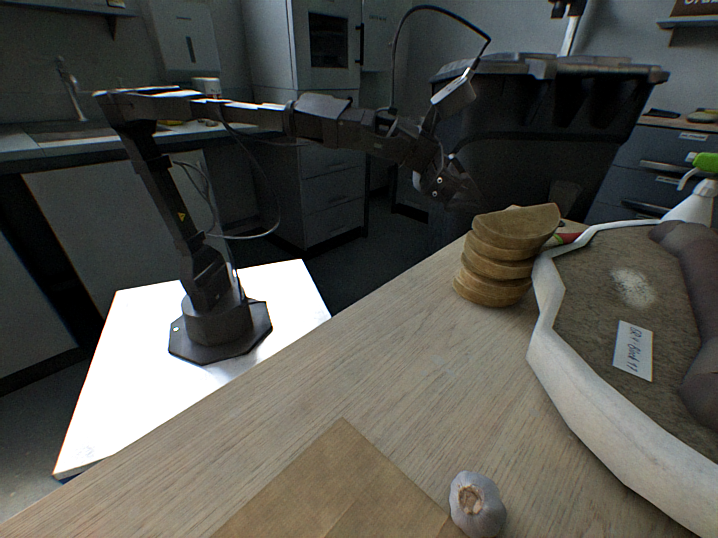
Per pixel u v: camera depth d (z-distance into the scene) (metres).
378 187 3.407
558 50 2.209
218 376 0.588
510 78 0.951
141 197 1.313
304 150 1.820
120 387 0.561
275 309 0.753
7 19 1.269
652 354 0.320
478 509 0.277
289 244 2.263
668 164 1.650
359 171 2.220
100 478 0.323
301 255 2.211
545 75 0.848
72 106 1.459
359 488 0.320
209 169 2.064
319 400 0.407
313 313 0.746
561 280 0.424
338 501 0.310
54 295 1.629
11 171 1.032
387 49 2.551
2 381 1.261
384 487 0.321
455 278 0.611
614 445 0.263
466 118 1.050
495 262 0.518
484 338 0.512
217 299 0.635
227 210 2.266
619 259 0.480
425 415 0.395
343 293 1.939
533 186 1.148
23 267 1.135
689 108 1.909
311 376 0.438
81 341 1.541
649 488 0.246
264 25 1.710
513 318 0.556
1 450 1.109
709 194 0.641
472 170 1.119
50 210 1.127
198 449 0.351
